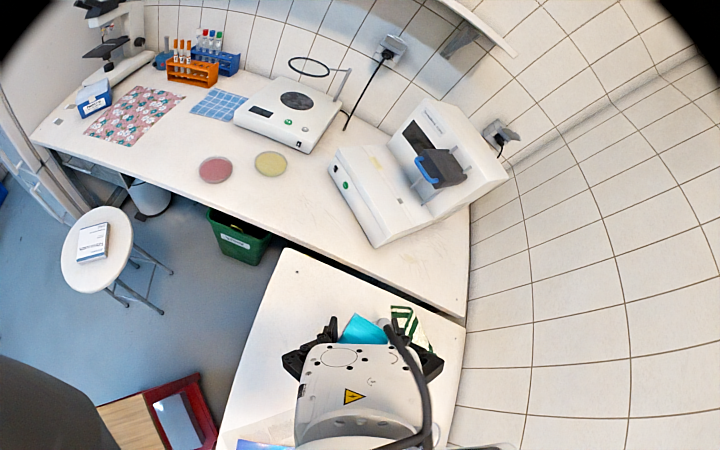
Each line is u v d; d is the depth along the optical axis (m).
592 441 0.271
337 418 0.120
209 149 0.496
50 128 0.227
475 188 0.496
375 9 0.365
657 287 0.232
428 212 0.632
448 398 0.646
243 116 0.502
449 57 0.460
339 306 0.563
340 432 0.124
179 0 0.248
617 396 0.262
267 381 0.456
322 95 0.636
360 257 0.619
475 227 0.871
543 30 0.249
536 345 0.492
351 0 0.344
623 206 0.325
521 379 0.496
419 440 0.091
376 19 0.397
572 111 0.431
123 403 0.386
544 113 0.497
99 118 0.335
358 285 0.598
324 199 0.611
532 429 0.410
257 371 0.453
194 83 0.497
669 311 0.198
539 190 0.605
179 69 0.449
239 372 0.436
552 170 0.561
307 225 0.573
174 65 0.406
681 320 0.168
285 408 0.458
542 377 0.445
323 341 0.233
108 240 0.538
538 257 0.564
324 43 0.498
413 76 0.562
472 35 0.309
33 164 0.259
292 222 0.557
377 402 0.142
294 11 0.385
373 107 0.713
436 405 0.622
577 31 0.187
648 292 0.251
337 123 0.708
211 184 0.485
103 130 0.346
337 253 0.592
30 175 0.291
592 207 0.415
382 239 0.587
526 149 0.656
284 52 0.535
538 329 0.502
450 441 0.607
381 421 0.127
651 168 0.233
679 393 0.136
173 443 0.766
